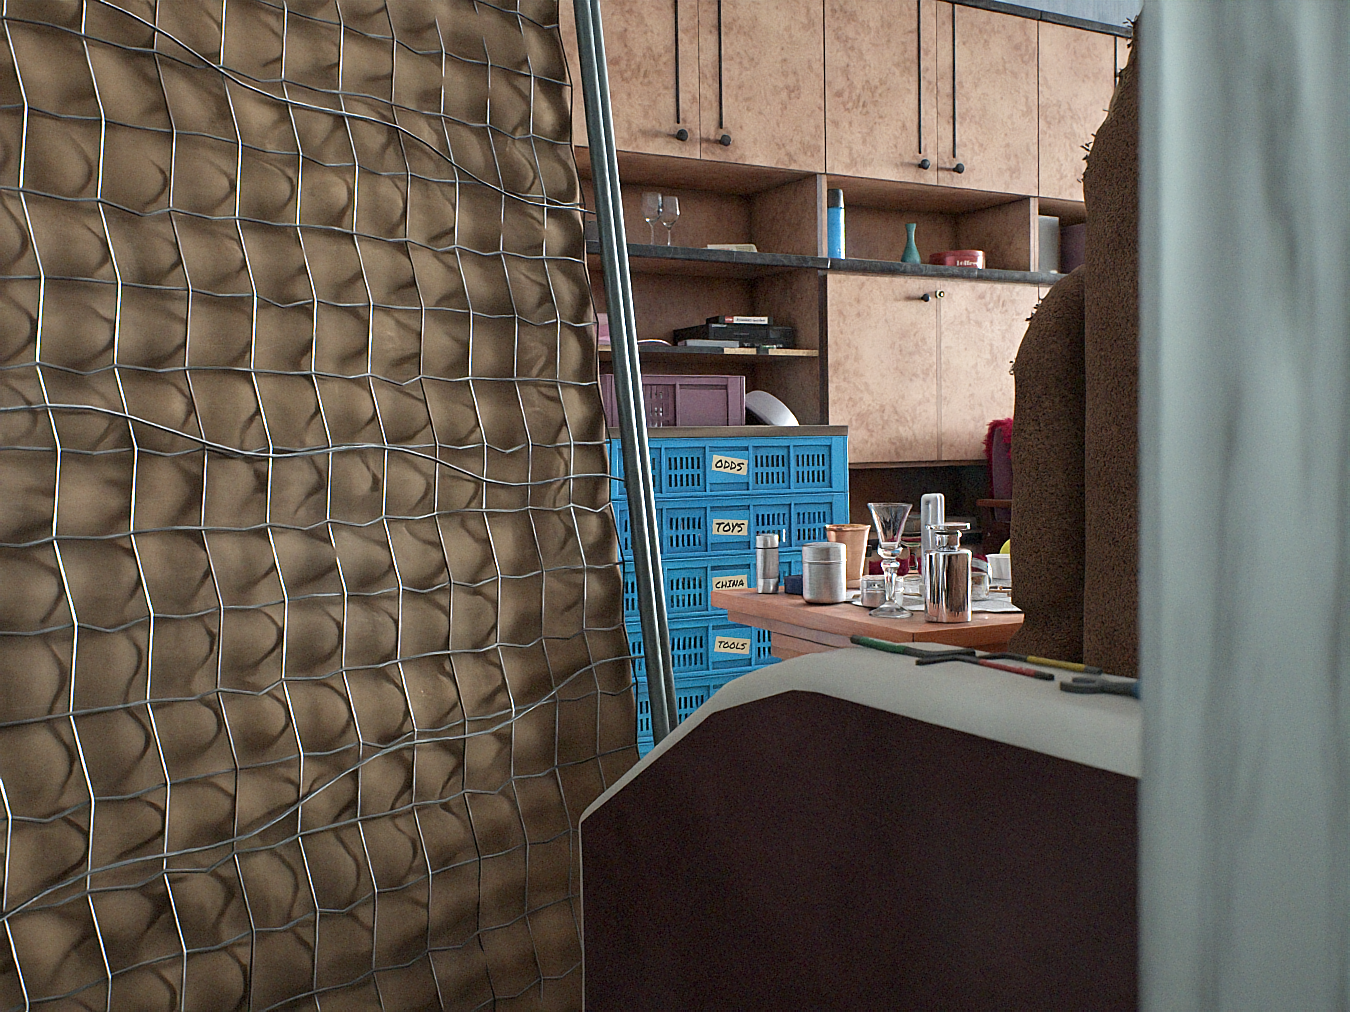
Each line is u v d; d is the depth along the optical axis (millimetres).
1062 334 1242
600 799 1188
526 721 1399
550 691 1436
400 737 1271
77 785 1047
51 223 1077
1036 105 4415
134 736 1079
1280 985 301
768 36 3872
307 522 1232
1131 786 645
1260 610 300
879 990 831
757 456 2784
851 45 4023
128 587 1088
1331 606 290
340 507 1257
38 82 1077
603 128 1557
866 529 2222
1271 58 292
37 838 1017
